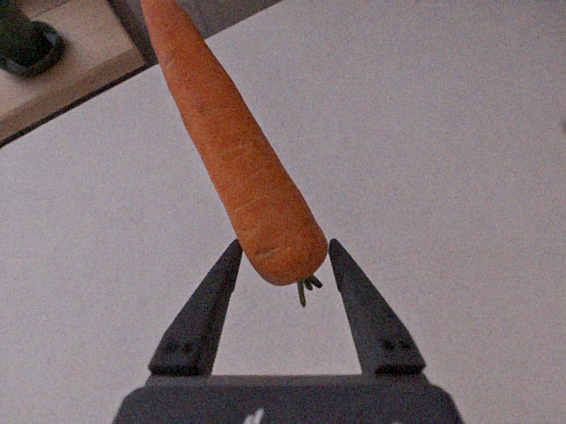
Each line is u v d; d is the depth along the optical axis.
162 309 0.251
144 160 0.297
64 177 0.290
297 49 0.343
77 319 0.248
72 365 0.236
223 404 0.059
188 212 0.279
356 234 0.272
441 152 0.300
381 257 0.266
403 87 0.326
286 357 0.239
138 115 0.314
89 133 0.307
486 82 0.329
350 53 0.342
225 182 0.118
